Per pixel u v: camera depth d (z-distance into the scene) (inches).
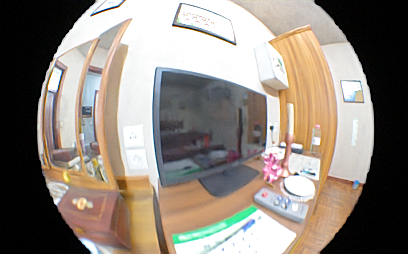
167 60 13.03
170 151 8.54
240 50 19.91
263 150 17.37
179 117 8.76
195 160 9.89
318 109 16.65
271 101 26.92
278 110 29.76
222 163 11.83
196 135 9.76
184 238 4.24
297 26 17.97
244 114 13.28
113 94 9.93
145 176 12.36
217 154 11.29
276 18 20.66
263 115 16.30
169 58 13.11
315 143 15.18
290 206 5.07
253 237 3.79
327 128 14.12
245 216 6.25
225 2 16.73
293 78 22.84
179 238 4.18
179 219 6.25
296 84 22.39
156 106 7.65
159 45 11.91
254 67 22.48
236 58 19.34
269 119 26.62
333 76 20.21
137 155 12.08
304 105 21.16
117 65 9.36
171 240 3.88
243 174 13.49
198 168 10.14
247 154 14.43
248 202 8.10
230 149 12.32
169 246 3.28
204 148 10.33
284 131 29.12
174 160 8.77
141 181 11.65
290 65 22.29
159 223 8.98
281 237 2.75
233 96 11.97
